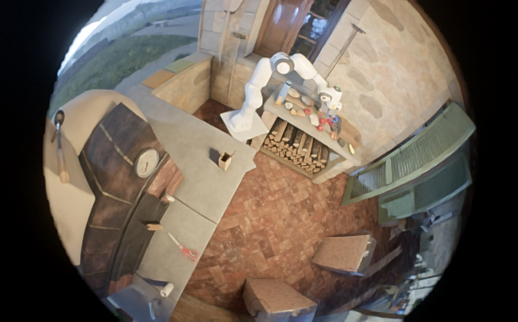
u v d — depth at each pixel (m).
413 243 2.086
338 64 1.108
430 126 0.720
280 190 1.881
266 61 0.692
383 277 1.352
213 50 1.503
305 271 1.366
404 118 1.042
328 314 0.918
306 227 1.706
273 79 1.613
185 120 0.866
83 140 0.173
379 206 2.226
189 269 0.462
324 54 1.092
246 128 1.191
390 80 0.875
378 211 2.189
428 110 0.695
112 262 0.154
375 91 1.092
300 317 0.473
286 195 1.867
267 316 0.466
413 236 2.248
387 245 1.836
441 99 0.431
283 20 1.149
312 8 2.981
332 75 1.240
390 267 1.512
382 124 1.319
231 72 1.739
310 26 3.647
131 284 0.239
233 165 0.818
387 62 0.755
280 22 1.186
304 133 2.007
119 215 0.237
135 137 0.265
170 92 1.291
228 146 0.868
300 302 0.631
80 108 0.161
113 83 1.783
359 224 1.940
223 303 0.909
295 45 4.626
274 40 1.438
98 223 0.137
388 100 1.053
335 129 1.445
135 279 0.279
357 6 0.468
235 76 1.781
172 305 0.285
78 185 0.090
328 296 1.149
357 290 1.203
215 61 1.656
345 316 0.833
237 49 1.373
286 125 1.985
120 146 0.237
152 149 0.324
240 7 0.905
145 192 0.358
